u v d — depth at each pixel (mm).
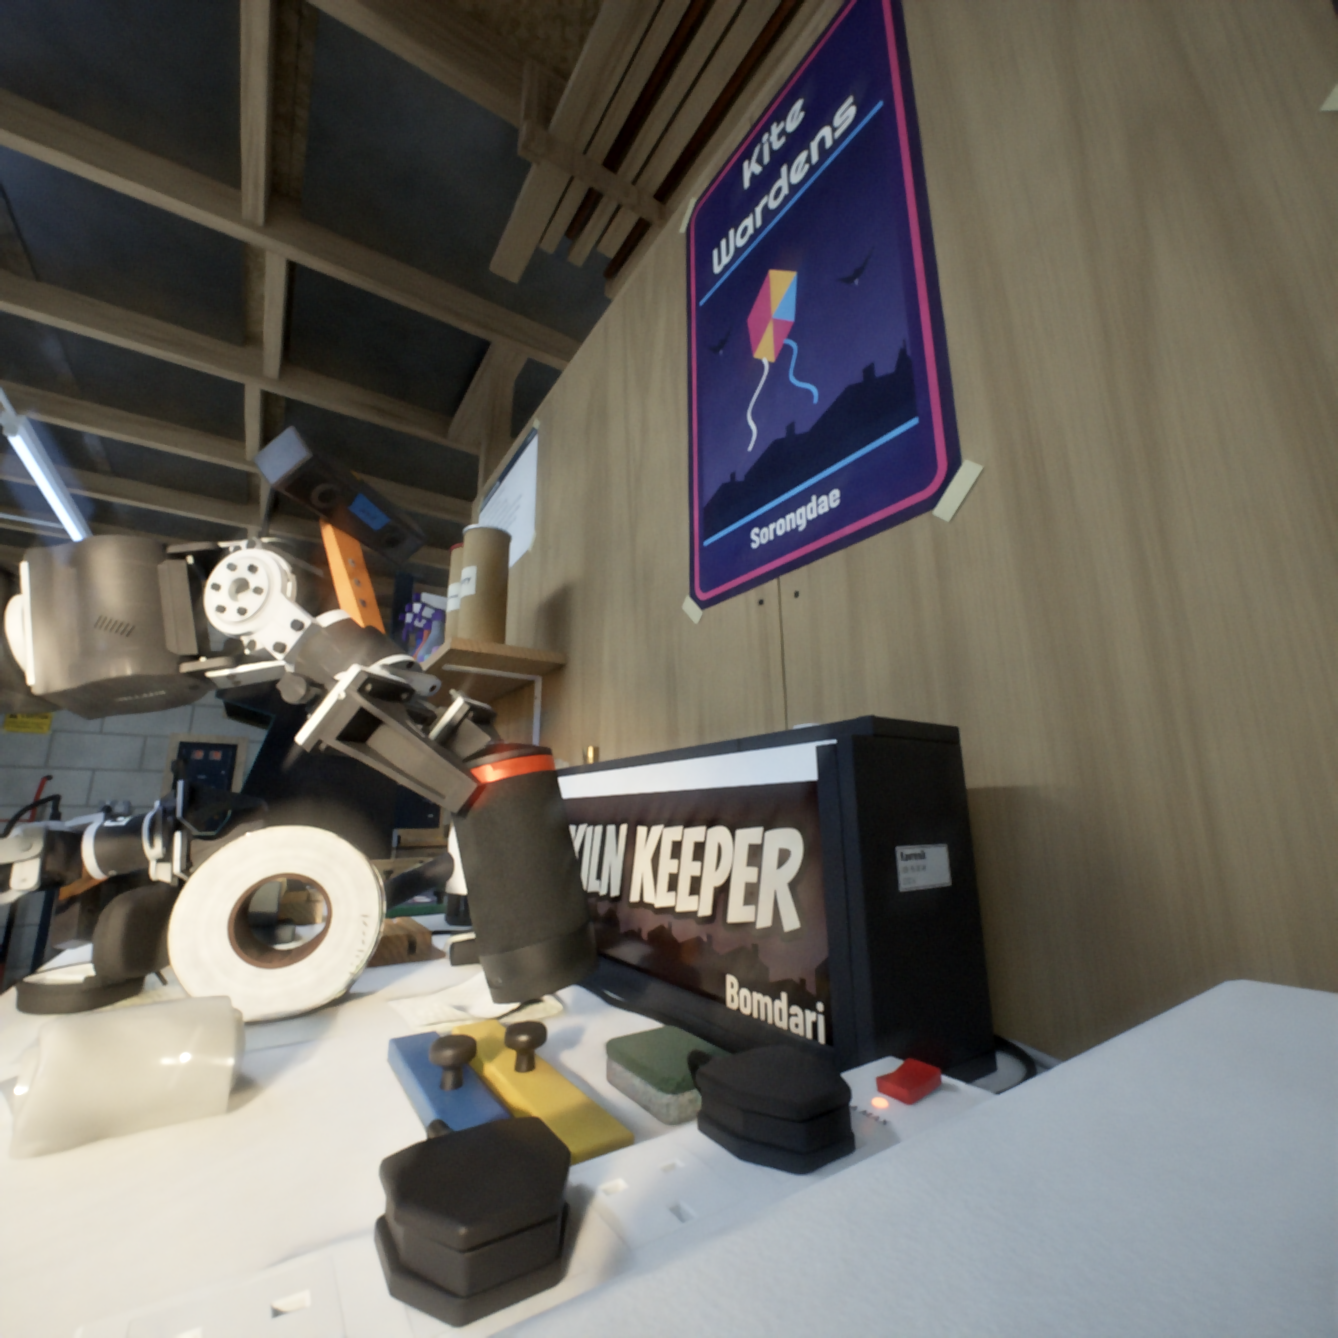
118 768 3764
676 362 859
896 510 512
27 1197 237
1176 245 361
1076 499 394
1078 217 412
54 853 580
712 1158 208
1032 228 439
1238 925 304
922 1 552
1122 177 391
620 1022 450
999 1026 395
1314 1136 91
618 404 1005
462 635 989
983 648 436
